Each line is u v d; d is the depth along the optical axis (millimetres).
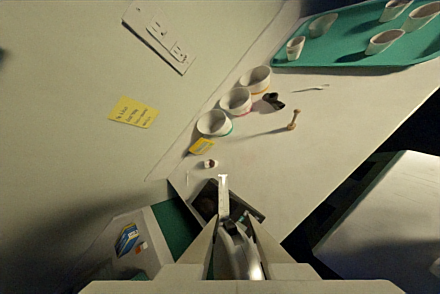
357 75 241
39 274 337
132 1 150
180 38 207
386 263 173
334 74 264
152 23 171
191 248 60
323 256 206
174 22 194
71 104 174
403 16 232
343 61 261
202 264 50
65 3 126
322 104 256
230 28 262
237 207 252
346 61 258
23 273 299
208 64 281
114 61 176
